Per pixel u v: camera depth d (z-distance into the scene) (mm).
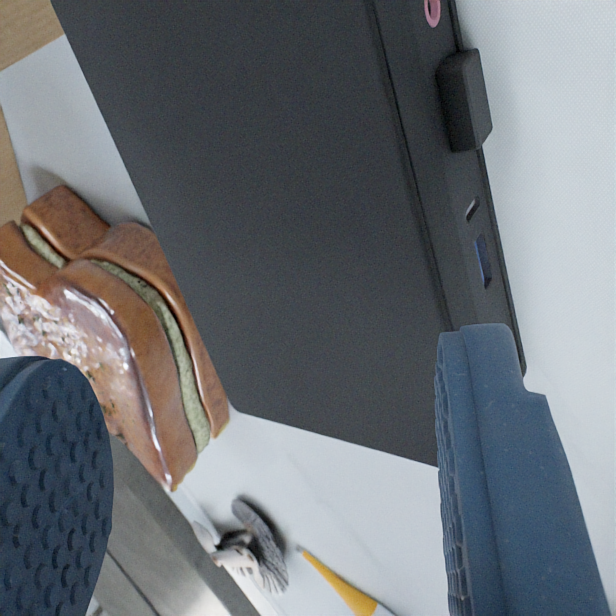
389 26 129
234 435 350
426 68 142
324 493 317
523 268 176
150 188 203
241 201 177
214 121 167
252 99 154
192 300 223
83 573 113
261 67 147
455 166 154
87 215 314
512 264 178
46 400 103
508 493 70
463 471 74
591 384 182
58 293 279
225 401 325
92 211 317
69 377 109
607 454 191
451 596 94
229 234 189
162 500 536
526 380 196
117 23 173
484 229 167
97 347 278
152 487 536
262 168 164
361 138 139
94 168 300
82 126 288
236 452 360
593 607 61
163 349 271
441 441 95
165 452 295
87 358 291
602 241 158
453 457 79
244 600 535
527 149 158
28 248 298
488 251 170
